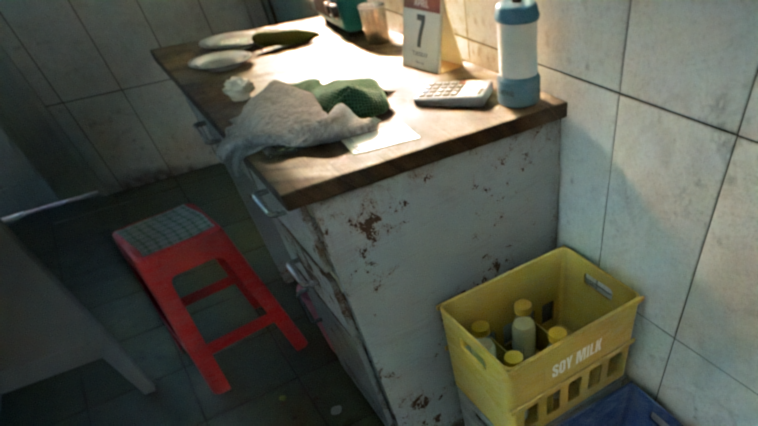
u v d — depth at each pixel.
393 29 1.305
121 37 2.103
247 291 1.705
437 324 1.088
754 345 0.849
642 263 0.973
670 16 0.683
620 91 0.813
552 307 1.221
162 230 1.288
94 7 2.005
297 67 1.115
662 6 0.686
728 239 0.786
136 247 1.237
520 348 1.113
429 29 1.009
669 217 0.861
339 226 0.806
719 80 0.672
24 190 2.258
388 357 1.060
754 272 0.777
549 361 0.913
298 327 1.696
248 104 0.909
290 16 1.913
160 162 2.453
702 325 0.925
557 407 1.060
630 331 1.040
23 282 1.156
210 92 1.024
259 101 0.871
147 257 1.211
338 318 1.023
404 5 1.027
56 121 2.143
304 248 0.966
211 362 1.435
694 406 1.064
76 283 1.921
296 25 1.375
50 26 1.965
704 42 0.663
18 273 1.135
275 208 0.976
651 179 0.851
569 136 0.963
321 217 0.779
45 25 1.956
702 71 0.685
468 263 1.030
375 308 0.957
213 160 2.583
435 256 0.966
